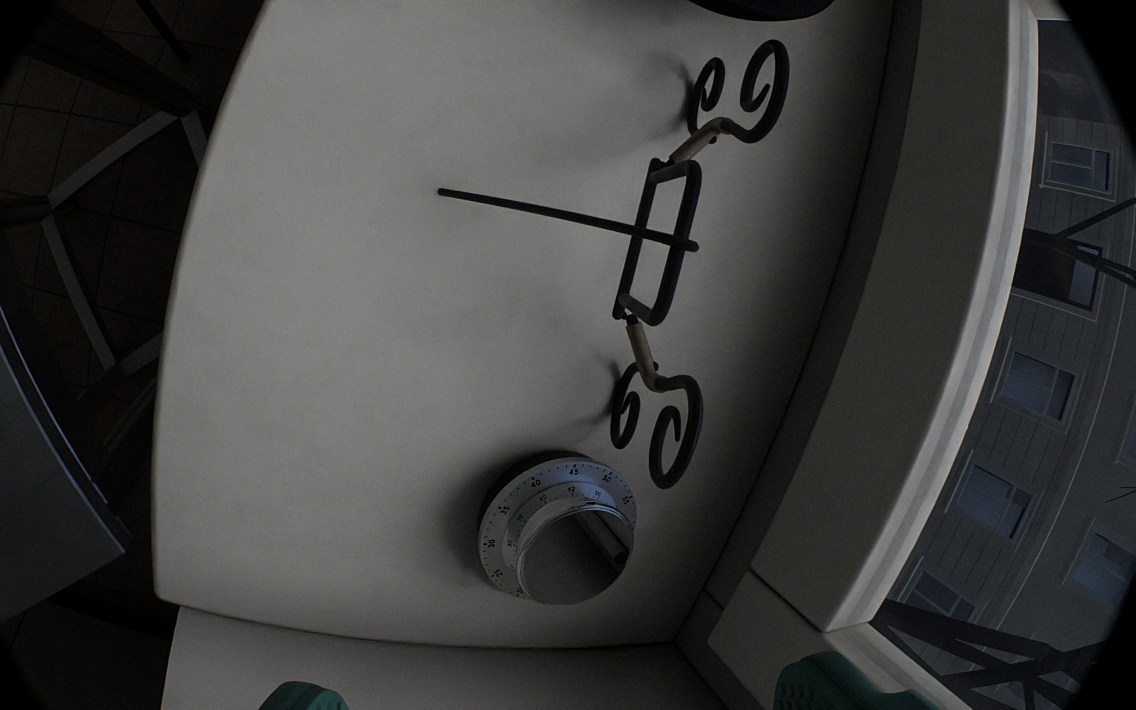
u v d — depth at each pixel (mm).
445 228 219
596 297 252
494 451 256
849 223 302
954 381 212
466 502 259
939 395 211
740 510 333
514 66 207
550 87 216
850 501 243
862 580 229
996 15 179
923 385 219
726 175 258
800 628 245
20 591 189
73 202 806
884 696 62
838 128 277
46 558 195
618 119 230
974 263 201
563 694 277
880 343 247
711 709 291
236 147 177
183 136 893
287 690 80
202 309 190
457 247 223
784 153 268
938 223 222
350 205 202
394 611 263
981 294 204
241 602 230
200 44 839
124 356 890
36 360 198
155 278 955
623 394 267
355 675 237
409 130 201
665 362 276
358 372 223
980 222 199
